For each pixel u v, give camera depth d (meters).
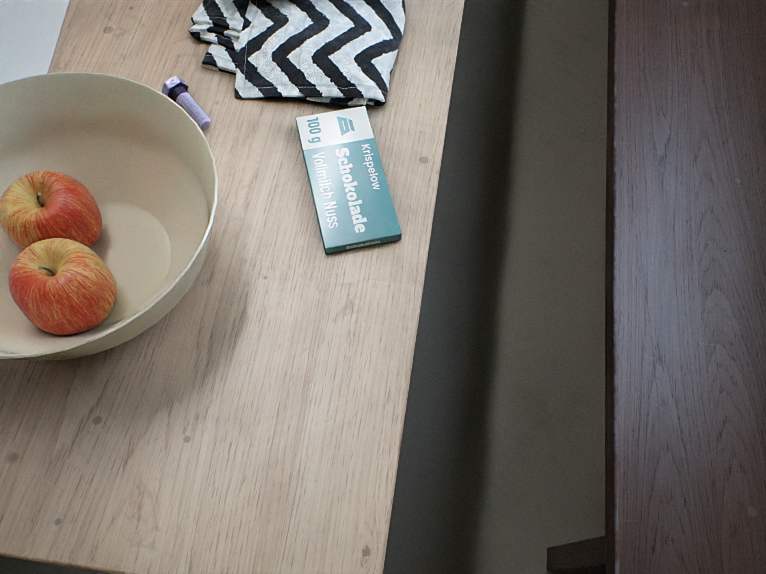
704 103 1.077
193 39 0.716
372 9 0.698
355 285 0.587
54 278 0.504
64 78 0.550
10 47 0.702
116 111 0.573
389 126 0.668
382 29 0.691
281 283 0.587
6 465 0.514
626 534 0.781
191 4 0.739
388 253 0.603
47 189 0.543
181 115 0.537
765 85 1.095
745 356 0.883
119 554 0.487
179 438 0.524
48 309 0.503
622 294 0.921
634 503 0.796
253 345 0.560
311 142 0.642
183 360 0.553
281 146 0.654
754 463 0.821
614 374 0.870
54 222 0.532
